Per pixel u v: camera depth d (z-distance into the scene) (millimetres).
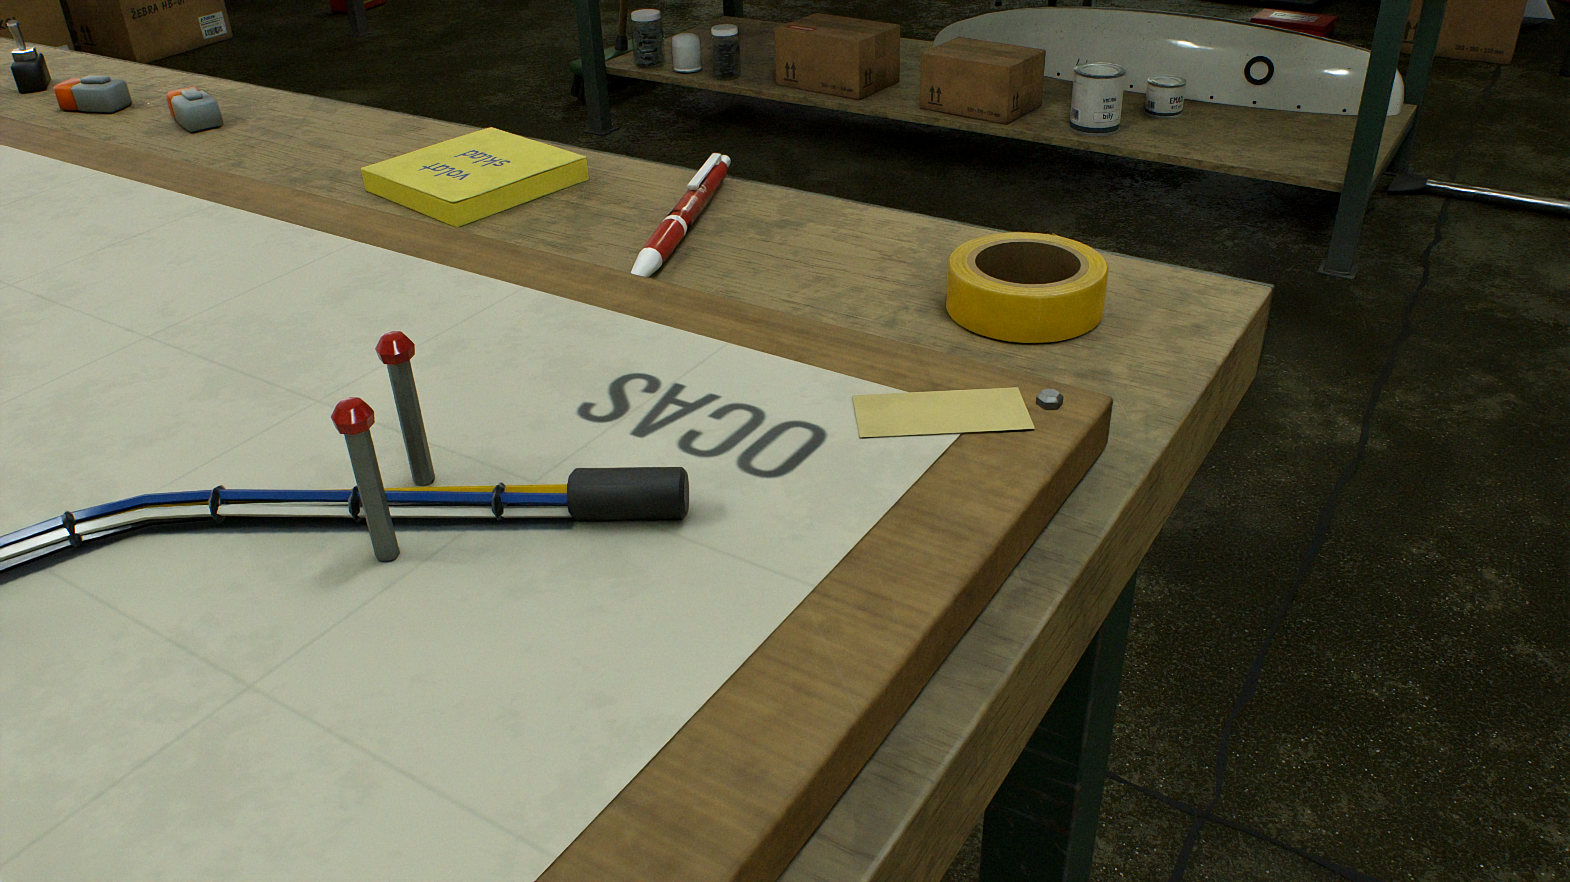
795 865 249
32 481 345
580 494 313
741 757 250
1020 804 576
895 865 258
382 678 272
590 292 440
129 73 791
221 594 299
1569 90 3421
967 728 280
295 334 418
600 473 315
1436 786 1328
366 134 663
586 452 349
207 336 419
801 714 260
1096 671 514
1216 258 2514
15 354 412
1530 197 2662
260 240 491
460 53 4087
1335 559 1669
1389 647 1518
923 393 370
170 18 4164
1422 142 3079
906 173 2984
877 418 359
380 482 298
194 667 277
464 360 398
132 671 276
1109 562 353
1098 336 439
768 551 307
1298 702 1444
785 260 503
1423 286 2375
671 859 229
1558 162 2937
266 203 527
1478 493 1789
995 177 2944
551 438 356
